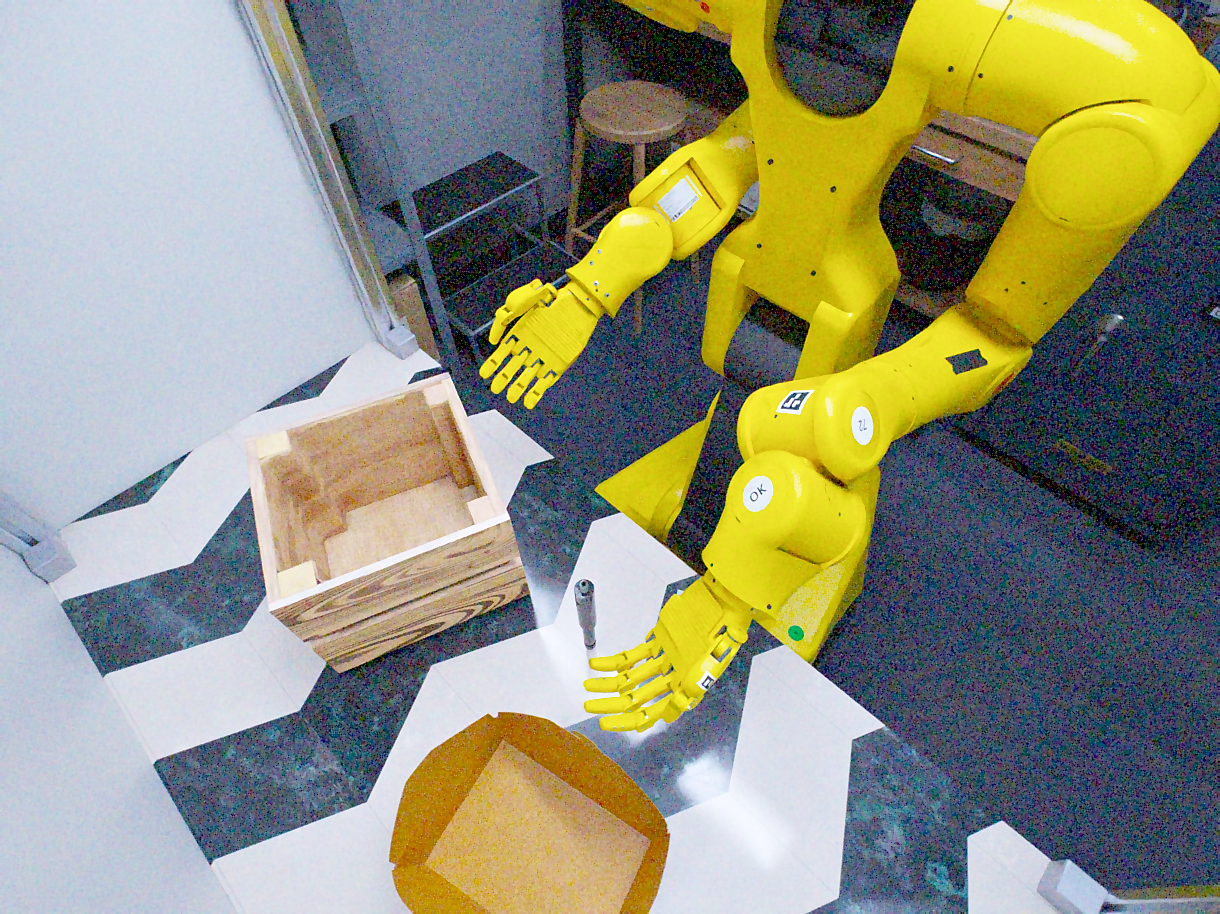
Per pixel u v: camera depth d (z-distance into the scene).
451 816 0.697
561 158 2.279
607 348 2.134
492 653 0.807
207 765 0.732
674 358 2.105
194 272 0.852
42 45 0.629
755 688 0.780
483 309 1.908
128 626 0.830
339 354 1.100
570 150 2.287
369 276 1.019
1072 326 1.436
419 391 0.802
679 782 0.720
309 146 0.830
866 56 0.538
